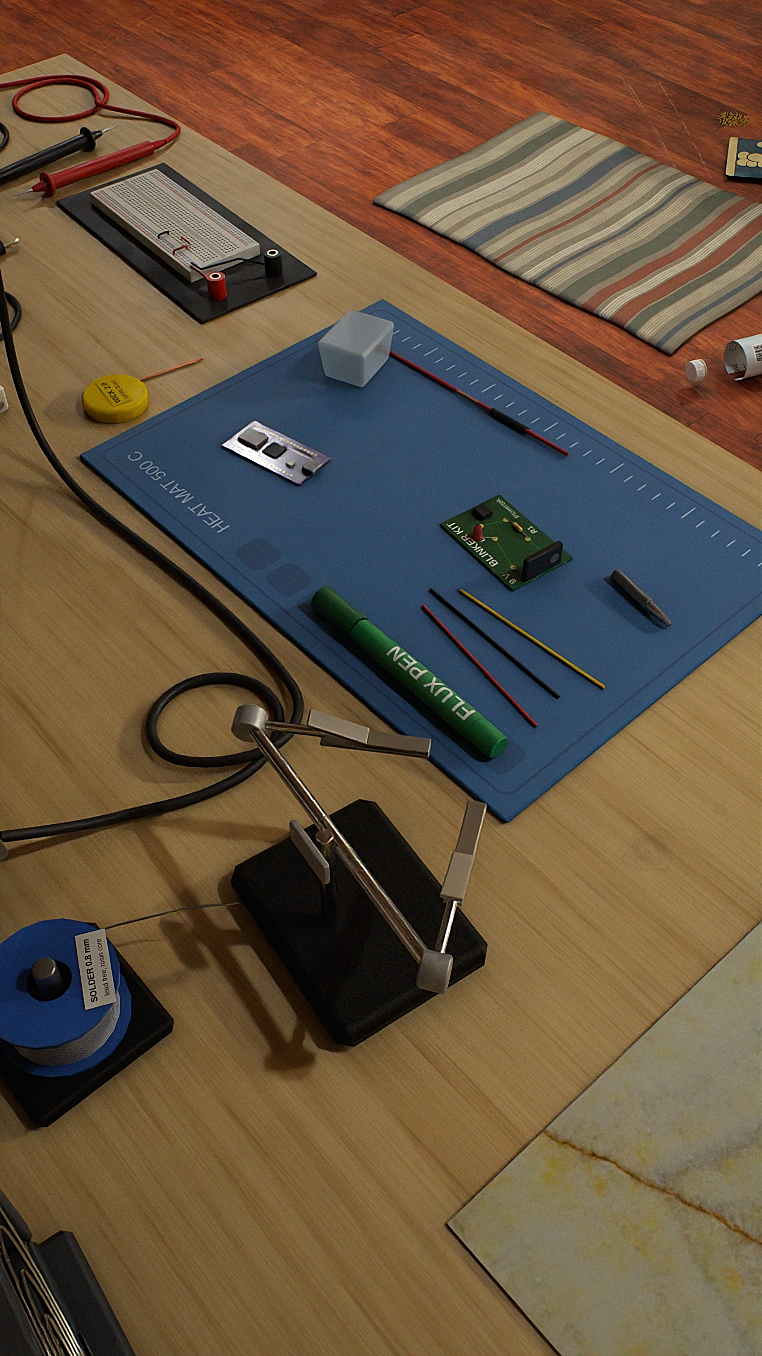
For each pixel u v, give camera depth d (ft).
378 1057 1.478
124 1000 1.492
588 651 1.892
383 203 7.755
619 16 9.718
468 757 1.759
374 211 7.755
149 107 3.121
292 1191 1.376
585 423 2.259
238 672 1.879
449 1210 1.362
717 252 7.382
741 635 1.926
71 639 1.925
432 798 1.725
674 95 8.807
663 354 6.741
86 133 2.938
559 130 8.390
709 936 1.582
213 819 1.703
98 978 1.418
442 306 2.529
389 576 2.000
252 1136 1.416
